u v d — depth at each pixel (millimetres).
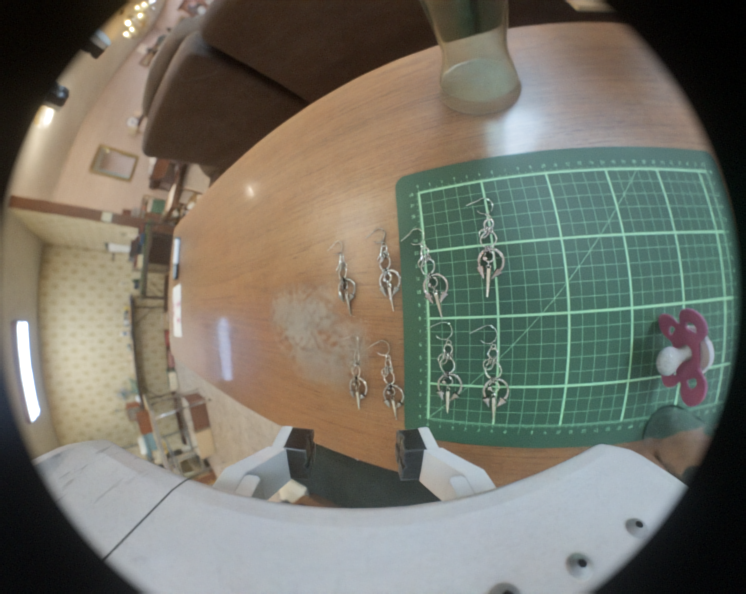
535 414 108
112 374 2113
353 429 181
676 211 56
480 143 134
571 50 79
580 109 89
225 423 1842
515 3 161
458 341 139
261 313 253
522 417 113
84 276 1825
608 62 63
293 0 180
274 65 336
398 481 887
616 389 80
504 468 115
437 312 148
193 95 330
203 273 371
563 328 105
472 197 137
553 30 82
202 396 2176
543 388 108
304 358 213
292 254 227
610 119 77
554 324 108
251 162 299
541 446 102
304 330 213
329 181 206
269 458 59
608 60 62
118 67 1397
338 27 262
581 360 97
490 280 130
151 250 1965
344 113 203
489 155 131
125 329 2444
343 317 190
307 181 223
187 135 464
